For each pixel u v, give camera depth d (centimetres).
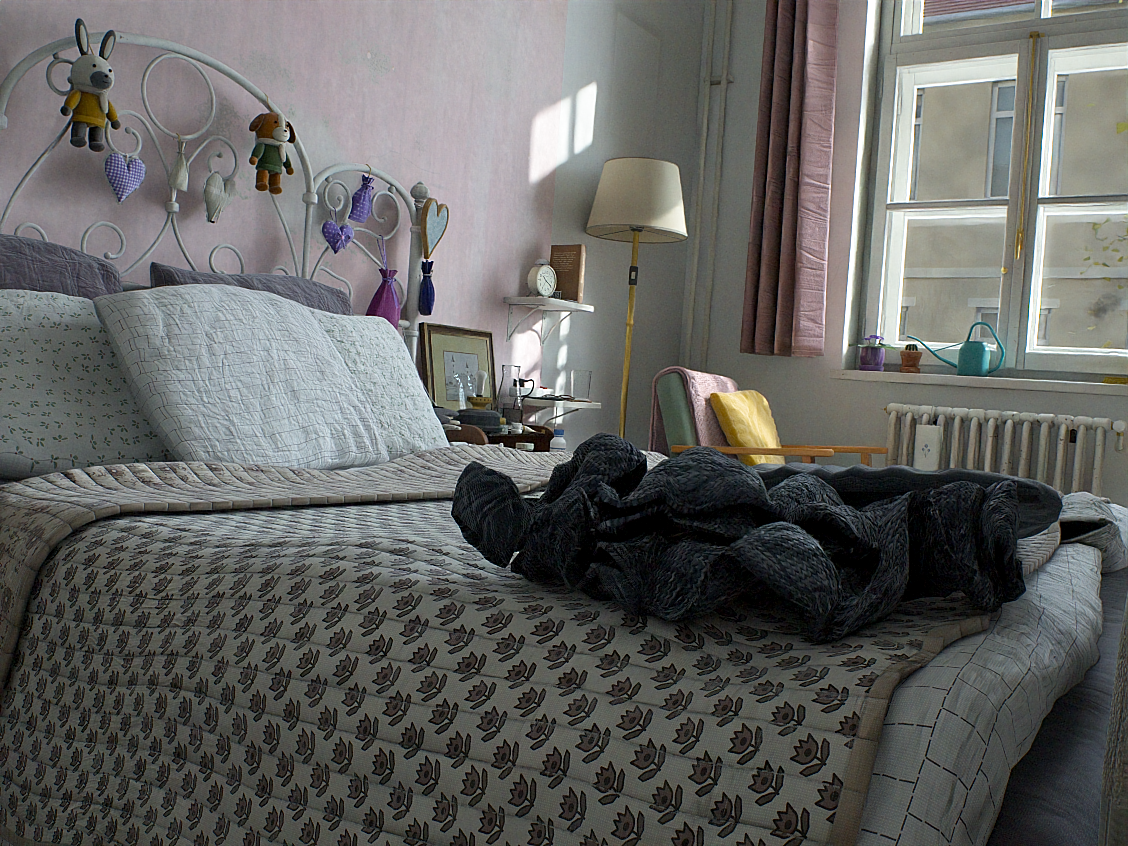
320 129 263.2
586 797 52.9
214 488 125.0
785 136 392.3
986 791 47.7
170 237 228.8
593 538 64.3
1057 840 50.8
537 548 65.6
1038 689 55.5
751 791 48.2
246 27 240.9
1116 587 129.0
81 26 196.8
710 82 428.7
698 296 437.2
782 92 385.0
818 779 47.4
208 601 78.5
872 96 406.6
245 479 133.1
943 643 57.1
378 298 272.8
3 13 193.0
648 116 403.6
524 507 68.5
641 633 59.8
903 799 46.7
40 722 87.9
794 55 379.2
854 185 397.2
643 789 51.4
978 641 57.8
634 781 51.8
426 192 287.9
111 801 77.6
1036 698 54.9
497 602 65.5
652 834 50.1
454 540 83.3
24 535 97.4
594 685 57.3
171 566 85.8
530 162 340.5
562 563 65.4
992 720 49.6
